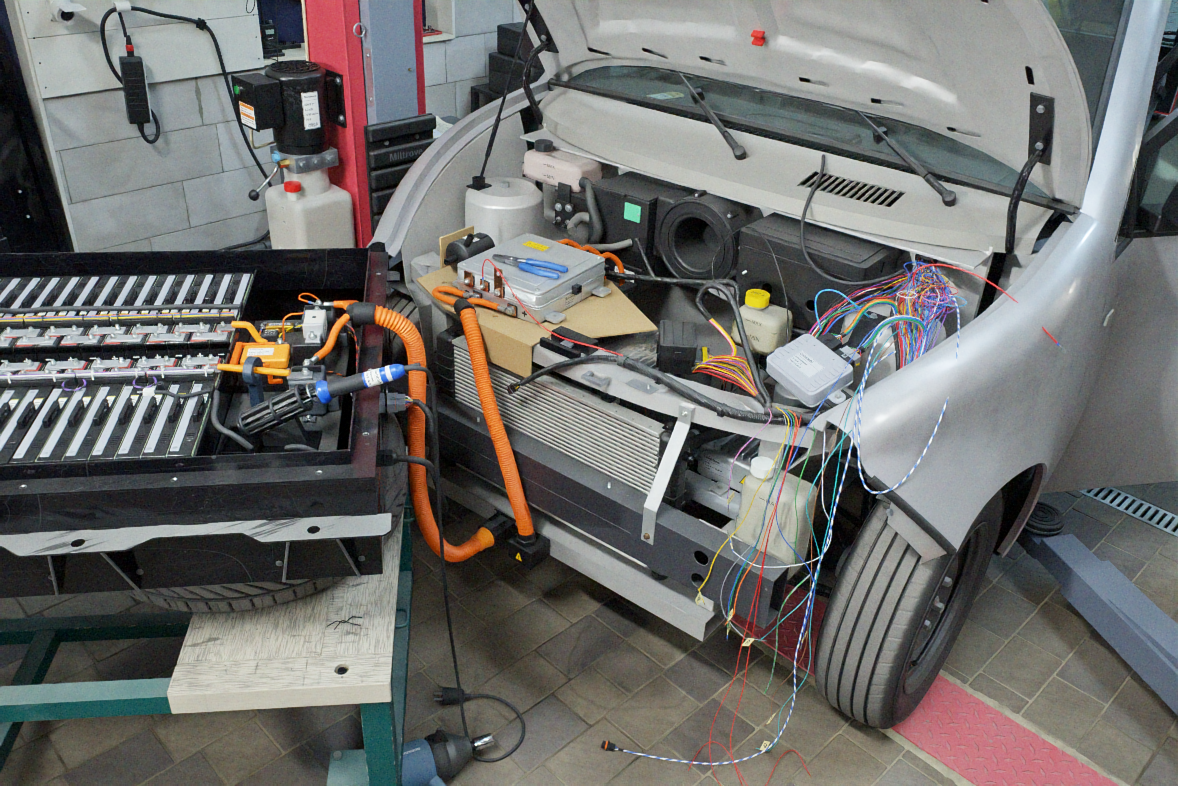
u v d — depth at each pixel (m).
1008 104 1.876
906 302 1.942
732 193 2.228
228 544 1.462
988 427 1.795
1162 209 2.085
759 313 2.089
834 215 2.106
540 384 2.078
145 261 2.031
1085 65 3.030
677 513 1.918
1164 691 2.118
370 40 2.744
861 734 2.141
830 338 1.858
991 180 2.205
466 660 2.273
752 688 2.239
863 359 1.913
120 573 1.425
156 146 3.837
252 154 4.090
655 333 2.223
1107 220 2.011
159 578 1.476
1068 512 2.862
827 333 1.874
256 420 1.613
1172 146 2.979
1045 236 2.150
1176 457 2.524
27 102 3.551
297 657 1.636
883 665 1.858
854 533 2.736
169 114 3.823
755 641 2.365
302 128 2.772
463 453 2.199
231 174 4.098
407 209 2.373
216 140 3.995
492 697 2.164
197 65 3.802
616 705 2.180
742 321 1.949
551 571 2.548
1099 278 1.964
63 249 3.655
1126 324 2.249
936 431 1.731
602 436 2.017
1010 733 2.156
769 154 2.294
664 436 1.901
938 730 2.154
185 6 3.684
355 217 3.016
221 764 2.005
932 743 2.123
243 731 2.077
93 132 3.654
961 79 1.895
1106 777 2.075
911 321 1.817
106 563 1.448
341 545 1.441
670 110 2.606
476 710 2.151
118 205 3.825
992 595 2.542
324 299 2.169
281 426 1.598
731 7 2.114
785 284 2.122
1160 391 2.366
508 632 2.355
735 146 2.283
